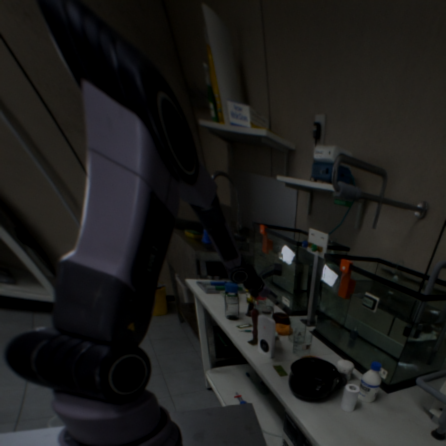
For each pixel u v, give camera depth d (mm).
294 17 1413
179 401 1795
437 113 953
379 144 1124
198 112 2504
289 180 1349
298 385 749
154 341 2362
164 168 420
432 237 1011
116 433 431
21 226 2402
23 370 377
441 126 944
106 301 375
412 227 1067
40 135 2370
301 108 1459
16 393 1650
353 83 1194
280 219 1830
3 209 2440
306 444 939
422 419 812
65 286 377
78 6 400
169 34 2456
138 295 403
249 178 2053
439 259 1006
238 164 2159
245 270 698
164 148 412
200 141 2659
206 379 1879
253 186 2032
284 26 1471
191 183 457
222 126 1843
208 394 1904
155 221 413
